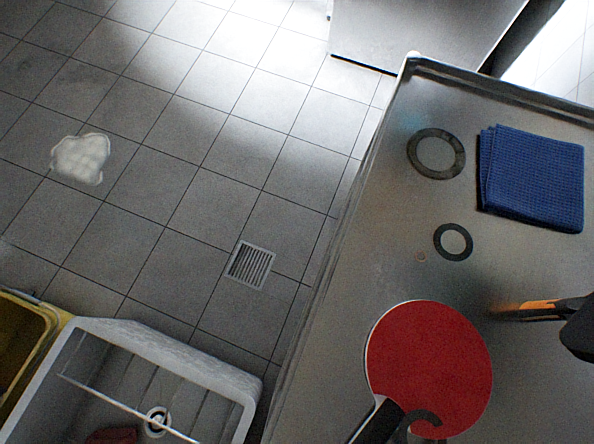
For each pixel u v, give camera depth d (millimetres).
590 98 785
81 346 964
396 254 483
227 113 1532
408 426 390
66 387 966
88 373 1051
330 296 461
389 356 418
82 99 1551
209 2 1780
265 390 1133
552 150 532
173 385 1109
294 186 1402
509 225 500
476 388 406
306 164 1440
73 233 1323
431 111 572
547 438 404
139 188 1394
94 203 1368
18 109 1529
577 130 560
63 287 1248
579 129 561
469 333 428
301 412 412
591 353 291
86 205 1365
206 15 1746
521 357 436
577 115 567
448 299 461
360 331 445
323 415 411
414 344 423
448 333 428
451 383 407
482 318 452
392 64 1521
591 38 876
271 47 1672
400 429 389
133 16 1739
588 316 338
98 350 1058
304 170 1429
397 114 569
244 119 1521
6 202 1367
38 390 855
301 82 1596
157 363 871
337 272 473
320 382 423
